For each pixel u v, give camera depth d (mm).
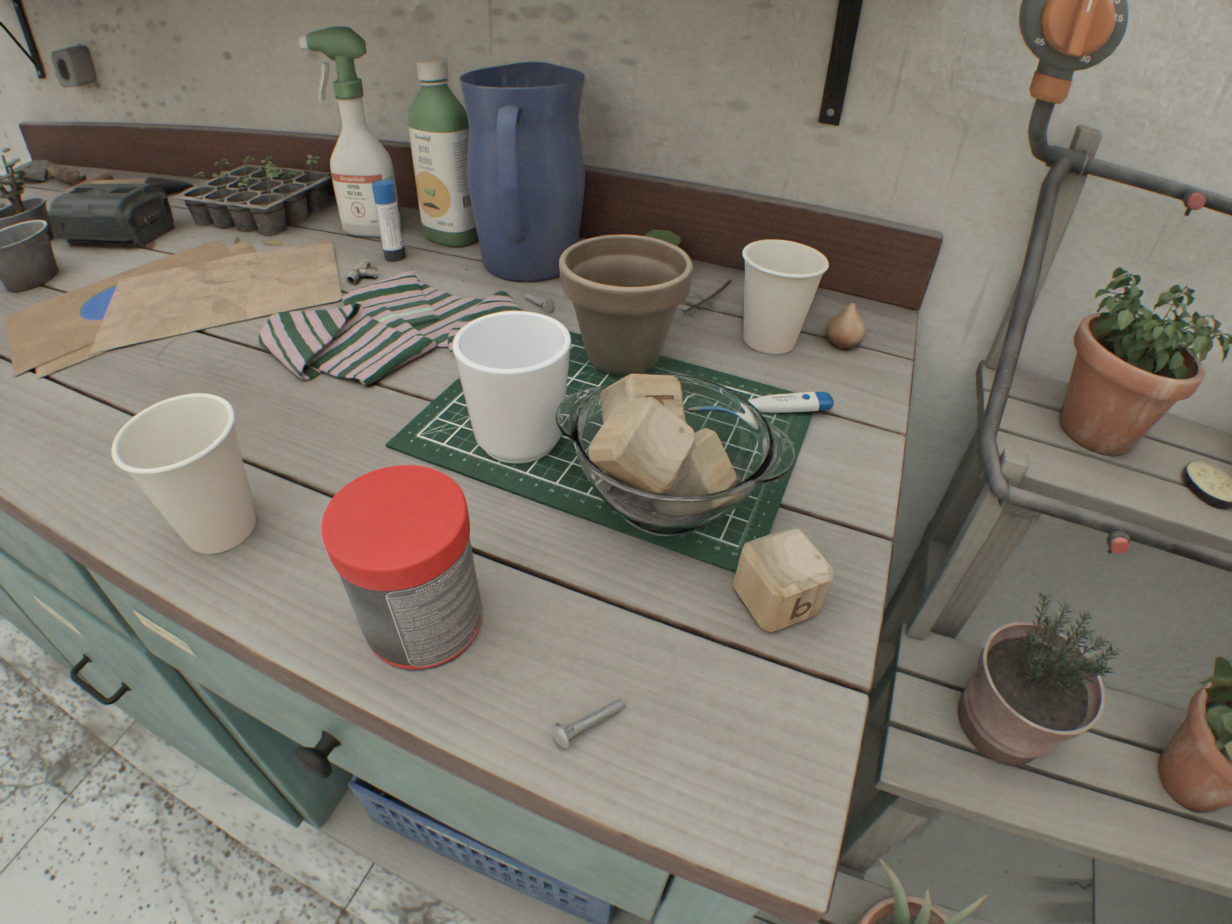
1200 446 612
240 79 911
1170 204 550
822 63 618
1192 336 516
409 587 321
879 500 486
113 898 944
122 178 1077
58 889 940
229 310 684
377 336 632
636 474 377
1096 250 609
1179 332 493
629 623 402
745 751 342
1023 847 1047
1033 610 922
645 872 363
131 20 914
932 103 598
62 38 995
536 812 340
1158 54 482
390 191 723
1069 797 574
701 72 671
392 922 965
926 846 1061
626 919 884
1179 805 556
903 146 635
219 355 621
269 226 833
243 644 383
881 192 673
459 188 757
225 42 878
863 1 567
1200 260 565
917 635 713
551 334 491
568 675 375
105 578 447
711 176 740
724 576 431
